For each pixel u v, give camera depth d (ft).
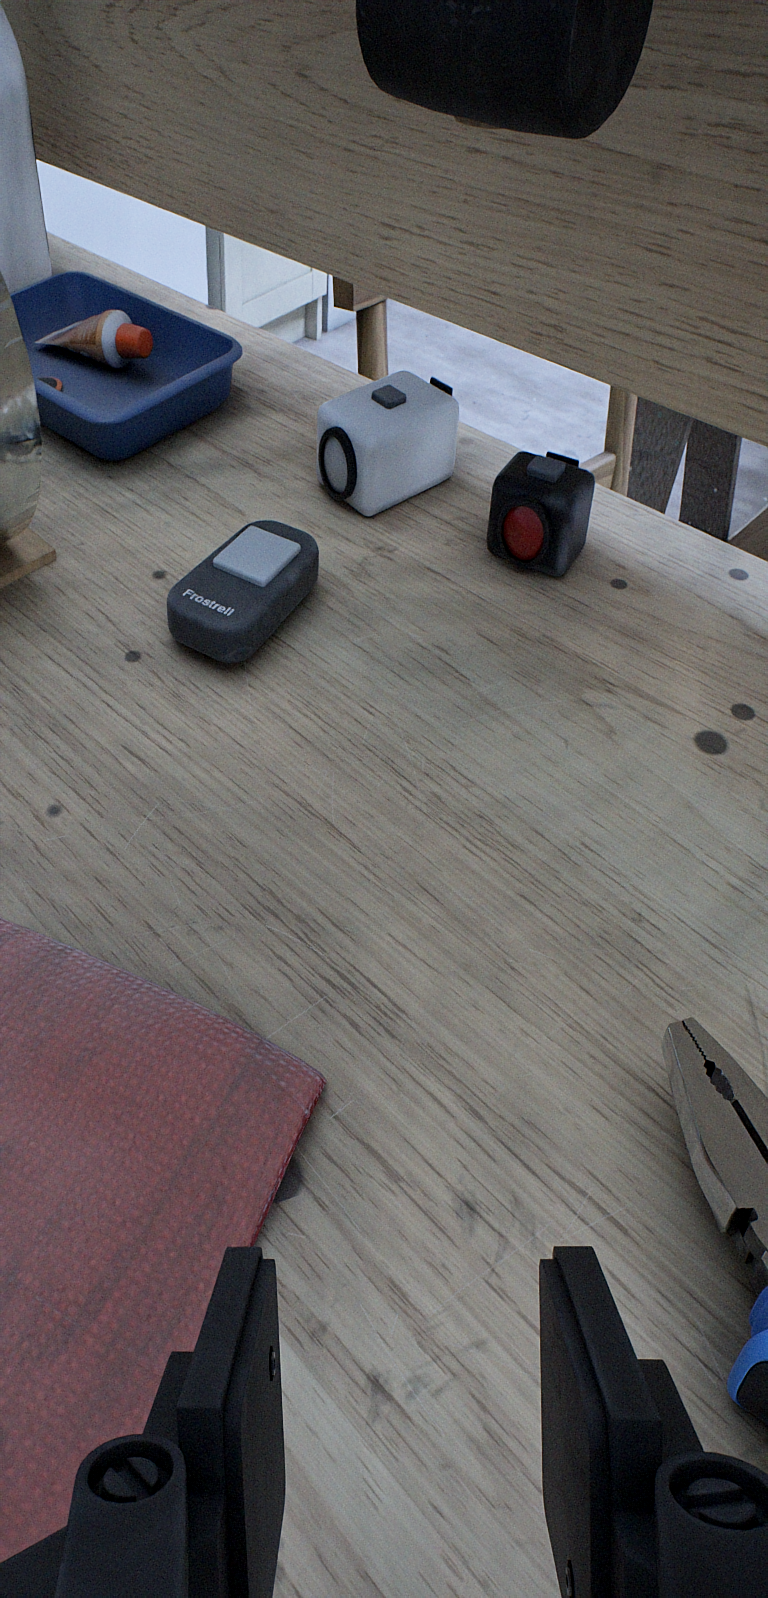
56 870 1.209
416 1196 0.931
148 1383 0.825
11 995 1.058
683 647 1.412
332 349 9.992
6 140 2.164
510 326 1.681
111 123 2.242
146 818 1.256
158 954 1.122
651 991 1.057
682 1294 0.863
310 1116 0.987
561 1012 1.047
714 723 1.310
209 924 1.145
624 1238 0.896
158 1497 0.347
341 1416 0.818
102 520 1.705
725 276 1.403
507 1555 0.752
